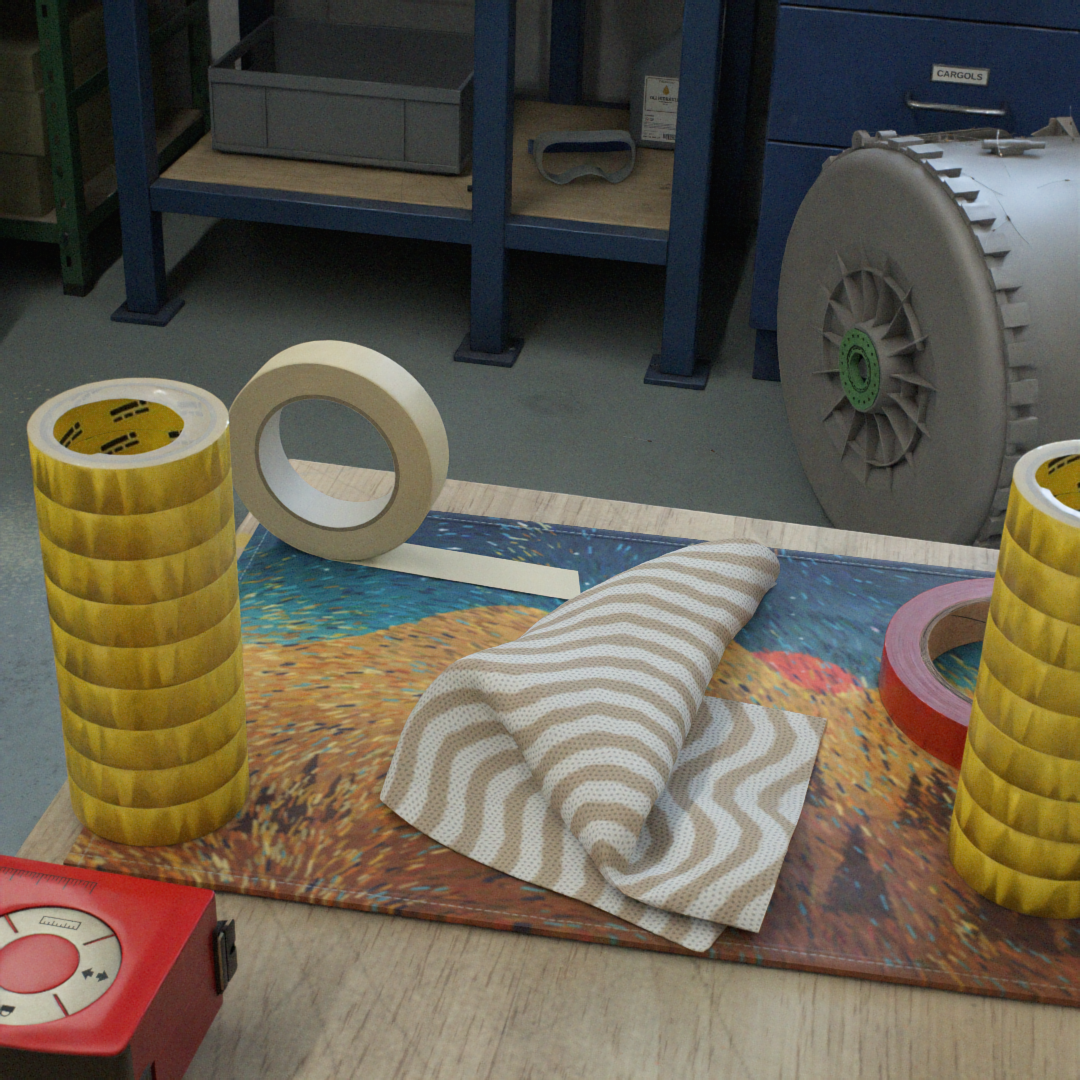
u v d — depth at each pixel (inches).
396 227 111.77
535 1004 21.77
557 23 126.15
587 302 122.26
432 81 125.23
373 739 25.73
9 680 84.95
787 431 107.71
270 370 28.23
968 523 84.82
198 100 138.05
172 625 22.17
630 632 26.41
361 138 116.01
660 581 27.59
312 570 29.36
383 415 28.09
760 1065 21.06
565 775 23.85
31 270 124.20
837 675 27.34
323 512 29.64
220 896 23.17
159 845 23.69
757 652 27.79
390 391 27.94
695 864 23.18
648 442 106.09
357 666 27.19
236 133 117.54
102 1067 18.47
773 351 112.20
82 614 22.08
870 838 24.24
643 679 25.39
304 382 28.17
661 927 22.65
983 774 22.73
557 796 23.86
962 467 84.09
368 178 115.63
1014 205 83.70
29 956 19.44
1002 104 99.89
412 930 22.76
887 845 24.13
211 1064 20.84
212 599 22.43
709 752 25.57
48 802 77.74
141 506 21.27
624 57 131.00
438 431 28.63
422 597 28.80
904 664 26.36
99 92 124.27
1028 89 99.72
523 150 120.70
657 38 129.88
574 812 23.52
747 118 127.12
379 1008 21.64
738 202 129.68
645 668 25.62
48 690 84.39
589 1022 21.55
